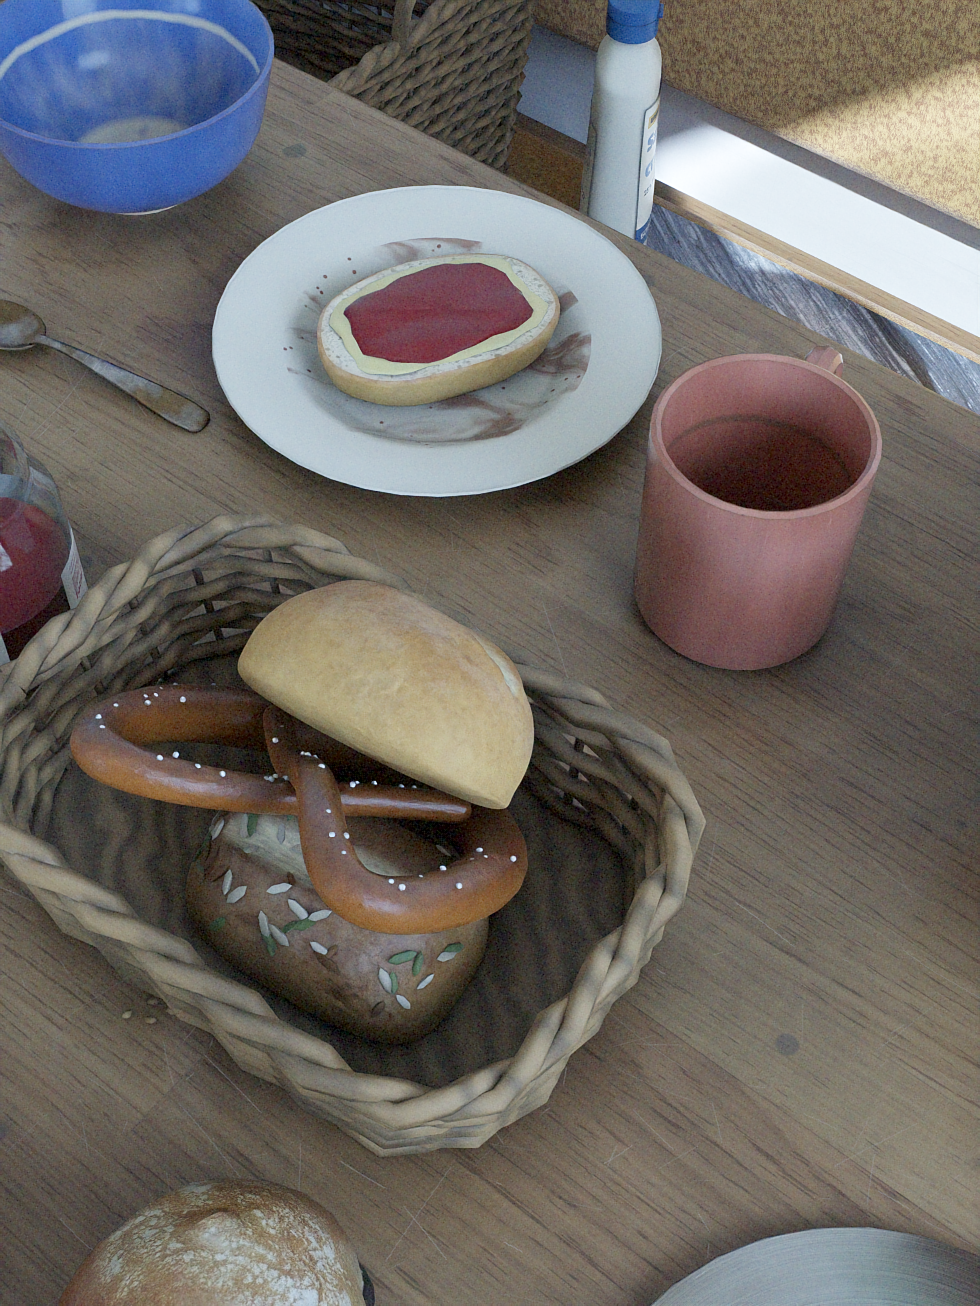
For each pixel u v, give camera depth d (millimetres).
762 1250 534
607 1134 565
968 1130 567
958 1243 545
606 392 747
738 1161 560
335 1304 483
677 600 655
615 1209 550
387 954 547
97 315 797
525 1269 538
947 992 597
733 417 672
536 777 626
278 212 843
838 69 1157
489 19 1128
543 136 1400
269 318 774
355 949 548
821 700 671
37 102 851
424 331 746
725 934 609
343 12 1313
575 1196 552
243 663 581
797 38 1162
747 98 1222
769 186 1364
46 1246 540
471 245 809
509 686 566
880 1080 577
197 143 776
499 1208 549
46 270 816
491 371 746
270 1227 492
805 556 620
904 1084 576
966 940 609
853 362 785
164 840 621
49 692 608
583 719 584
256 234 833
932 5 1082
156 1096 571
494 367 744
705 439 678
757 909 615
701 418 667
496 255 783
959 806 642
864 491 613
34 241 828
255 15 822
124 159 767
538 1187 554
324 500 730
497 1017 581
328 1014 562
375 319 750
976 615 697
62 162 772
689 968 601
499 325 750
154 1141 561
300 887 556
